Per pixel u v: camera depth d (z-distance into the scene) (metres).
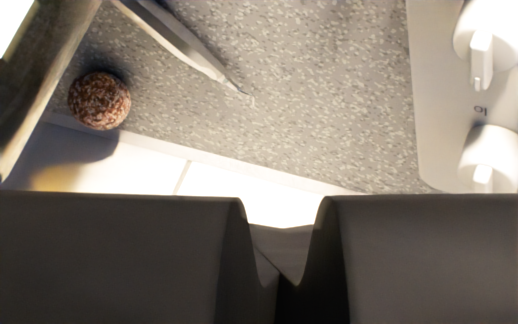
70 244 0.070
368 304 0.067
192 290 0.068
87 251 0.069
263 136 0.924
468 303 0.067
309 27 0.805
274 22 0.813
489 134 0.802
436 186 0.884
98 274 0.068
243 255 0.077
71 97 0.918
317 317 0.078
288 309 0.092
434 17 0.745
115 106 0.913
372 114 0.855
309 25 0.803
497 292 0.068
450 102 0.804
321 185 0.946
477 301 0.067
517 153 0.800
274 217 0.943
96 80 0.914
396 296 0.067
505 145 0.798
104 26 0.884
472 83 0.715
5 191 0.074
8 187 0.983
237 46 0.848
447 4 0.732
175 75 0.902
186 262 0.069
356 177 0.924
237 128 0.928
